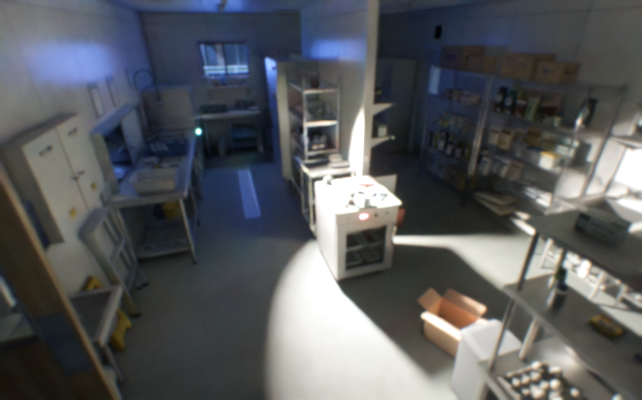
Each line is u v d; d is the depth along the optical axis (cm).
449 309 267.3
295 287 319.7
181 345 260.6
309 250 374.4
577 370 153.3
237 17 615.2
